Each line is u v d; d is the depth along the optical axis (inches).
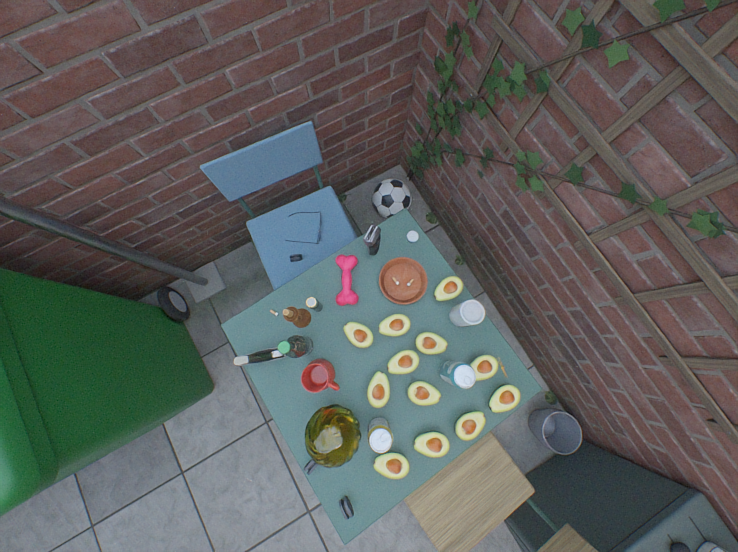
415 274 37.78
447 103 43.64
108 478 57.71
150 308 54.45
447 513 41.53
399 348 36.07
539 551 35.19
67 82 26.52
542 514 39.26
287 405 34.53
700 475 37.68
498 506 41.77
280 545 55.55
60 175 33.32
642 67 22.74
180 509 56.66
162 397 44.32
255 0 28.54
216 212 53.36
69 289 39.17
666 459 41.68
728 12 17.72
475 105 40.56
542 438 54.24
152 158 37.44
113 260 50.38
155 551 55.12
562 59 26.37
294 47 34.55
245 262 67.47
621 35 21.97
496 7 30.73
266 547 55.46
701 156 22.16
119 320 44.90
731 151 20.69
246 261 67.53
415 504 41.73
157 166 38.81
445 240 69.05
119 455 58.60
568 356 50.48
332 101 44.76
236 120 38.92
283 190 58.11
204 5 26.89
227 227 59.24
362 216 70.21
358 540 55.88
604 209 31.36
